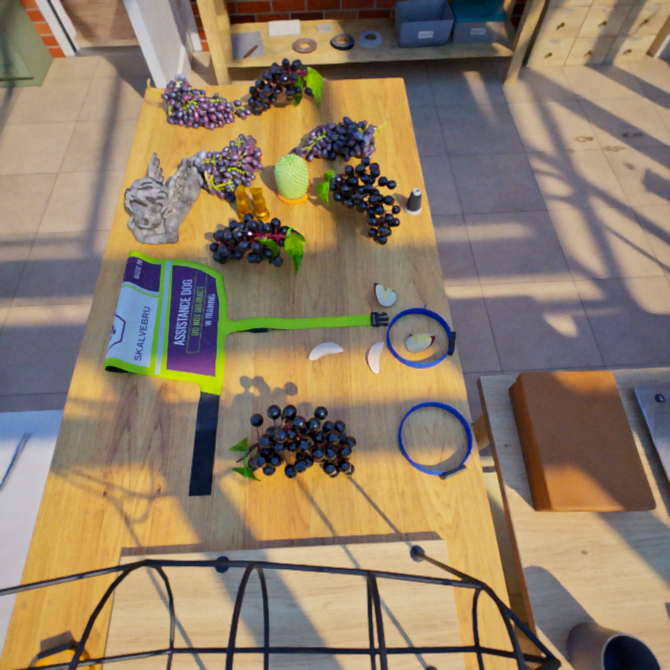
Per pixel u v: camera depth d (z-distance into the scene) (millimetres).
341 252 1003
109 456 789
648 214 2220
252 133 1204
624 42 2718
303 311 929
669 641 664
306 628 647
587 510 684
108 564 706
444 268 2077
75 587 692
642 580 703
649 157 2417
